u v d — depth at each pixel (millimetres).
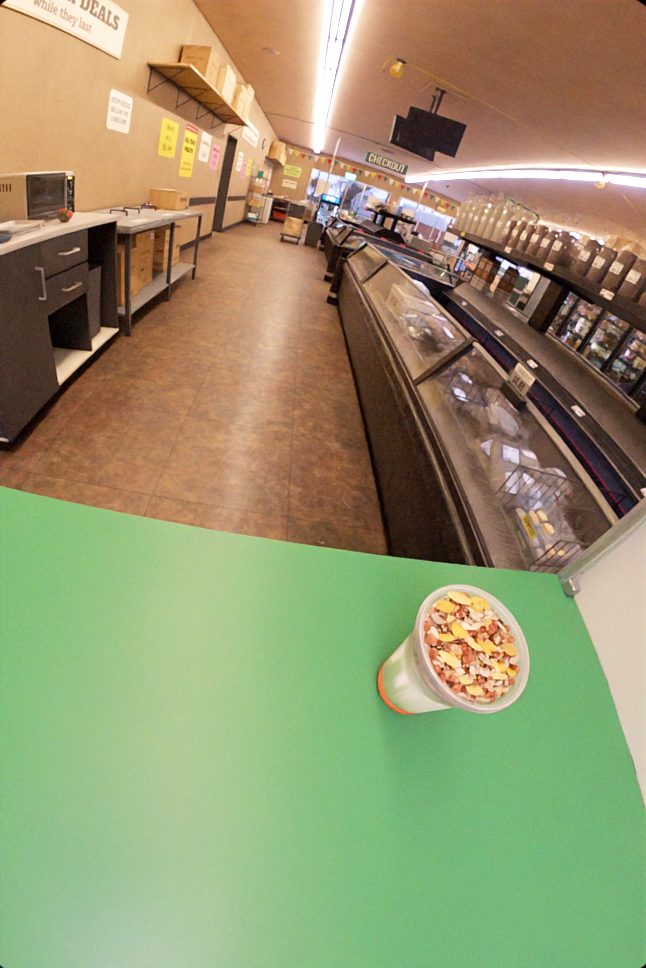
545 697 311
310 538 1493
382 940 136
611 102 1523
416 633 207
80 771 175
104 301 1968
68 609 254
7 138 990
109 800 169
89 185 1906
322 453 1924
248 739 230
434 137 3148
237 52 2879
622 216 4031
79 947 87
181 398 1936
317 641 305
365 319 2289
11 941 69
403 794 223
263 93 4712
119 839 152
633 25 621
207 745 219
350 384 2615
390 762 241
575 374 1479
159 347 2294
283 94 4604
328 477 1799
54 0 579
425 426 1273
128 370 2001
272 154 9012
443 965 120
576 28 921
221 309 3087
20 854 118
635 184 2570
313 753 234
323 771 226
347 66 2887
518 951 124
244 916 137
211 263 4335
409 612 352
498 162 4857
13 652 212
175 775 196
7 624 224
